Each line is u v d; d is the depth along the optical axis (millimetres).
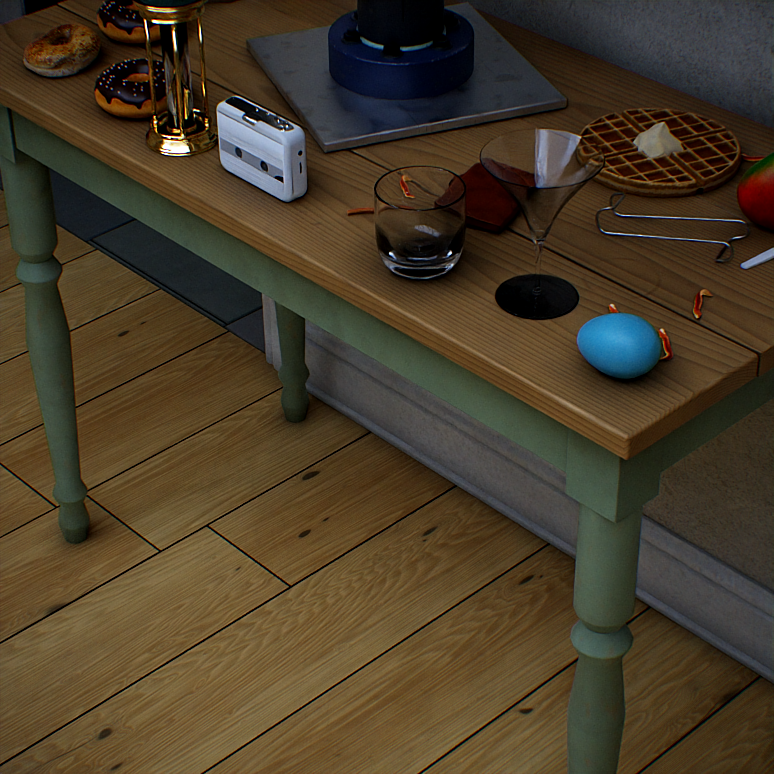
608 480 1705
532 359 1706
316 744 2375
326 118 2079
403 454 2875
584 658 1857
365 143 2048
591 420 1633
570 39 2280
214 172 2007
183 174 2005
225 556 2682
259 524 2740
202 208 1966
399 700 2438
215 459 2871
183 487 2815
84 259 3366
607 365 1652
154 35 2258
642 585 2585
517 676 2472
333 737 2385
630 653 2505
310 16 2339
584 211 1927
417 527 2730
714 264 1838
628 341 1638
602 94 2149
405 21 2096
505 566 2655
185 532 2727
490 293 1800
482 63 2189
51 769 2347
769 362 1728
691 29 2130
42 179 2362
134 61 2144
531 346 1723
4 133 2305
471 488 2786
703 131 2045
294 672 2484
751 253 1854
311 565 2663
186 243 2099
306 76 2167
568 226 1903
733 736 2377
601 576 1782
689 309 1771
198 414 2969
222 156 1998
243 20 2332
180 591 2621
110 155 2064
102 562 2674
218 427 2939
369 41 2128
